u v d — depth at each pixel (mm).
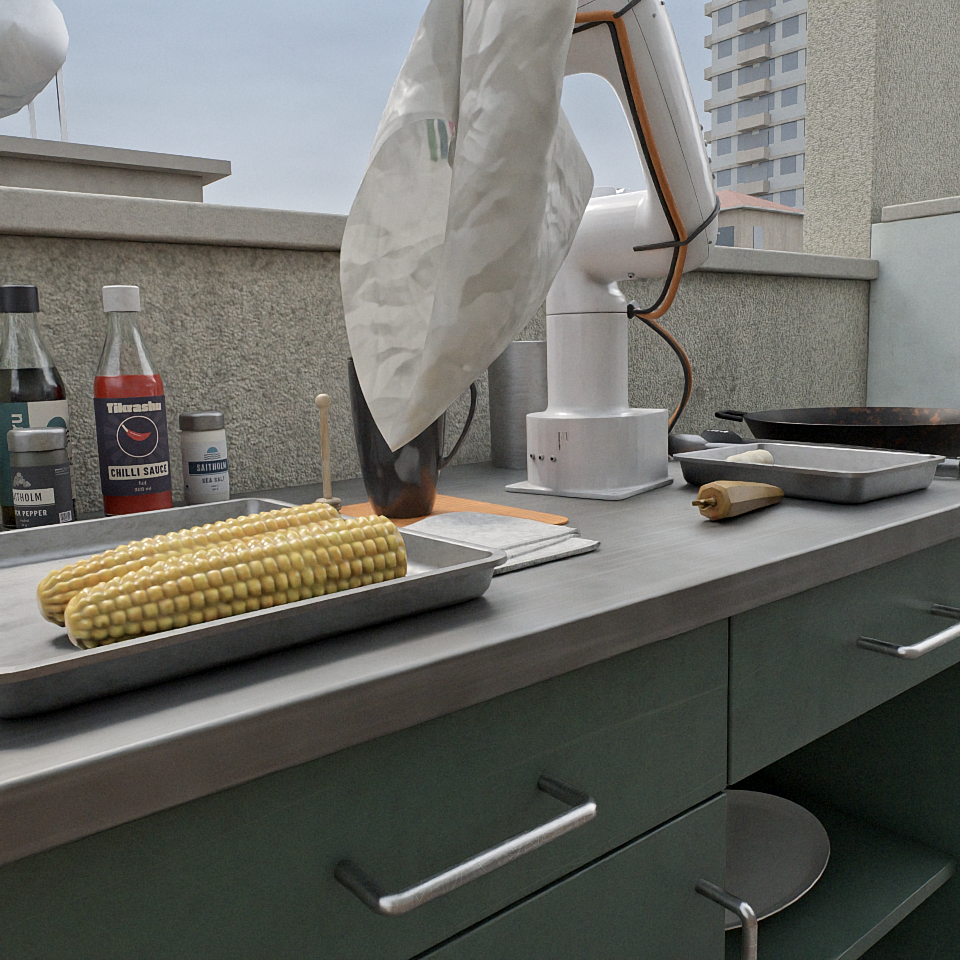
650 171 723
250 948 386
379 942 430
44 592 437
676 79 704
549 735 491
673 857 574
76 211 828
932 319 1692
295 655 420
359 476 1070
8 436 689
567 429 840
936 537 729
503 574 561
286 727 365
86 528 650
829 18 1783
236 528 494
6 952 323
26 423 732
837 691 689
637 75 685
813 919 851
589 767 515
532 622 460
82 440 868
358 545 465
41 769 309
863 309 1774
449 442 1151
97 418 777
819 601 660
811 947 811
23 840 304
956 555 803
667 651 551
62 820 312
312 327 1013
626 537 659
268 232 948
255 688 379
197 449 847
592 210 826
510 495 867
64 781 311
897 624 742
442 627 456
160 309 904
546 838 434
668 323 1403
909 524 697
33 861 326
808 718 665
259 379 978
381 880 427
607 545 634
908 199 1849
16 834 303
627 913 549
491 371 1067
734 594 556
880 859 946
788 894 866
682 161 732
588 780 515
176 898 363
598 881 529
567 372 856
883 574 719
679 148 726
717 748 594
